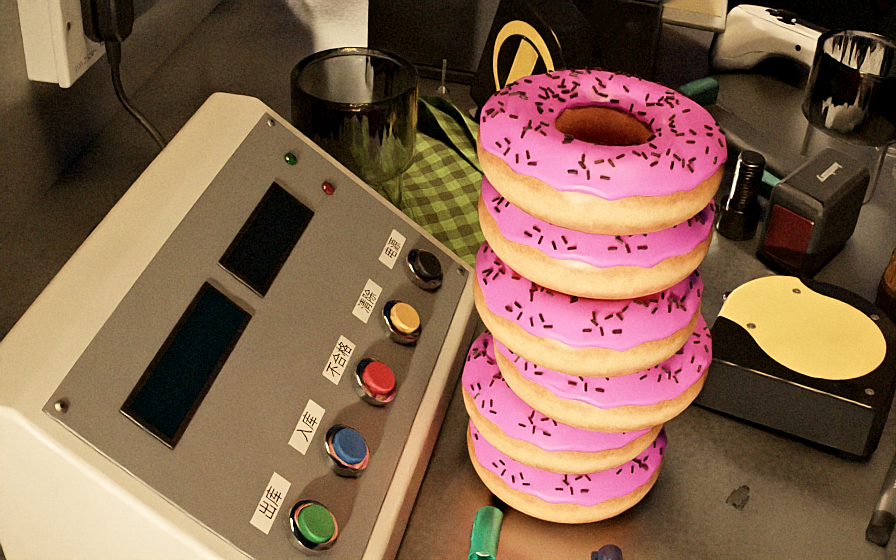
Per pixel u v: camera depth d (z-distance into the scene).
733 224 0.754
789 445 0.601
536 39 0.759
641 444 0.519
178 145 0.571
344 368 0.534
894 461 0.578
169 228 0.518
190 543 0.428
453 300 0.618
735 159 0.787
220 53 0.947
